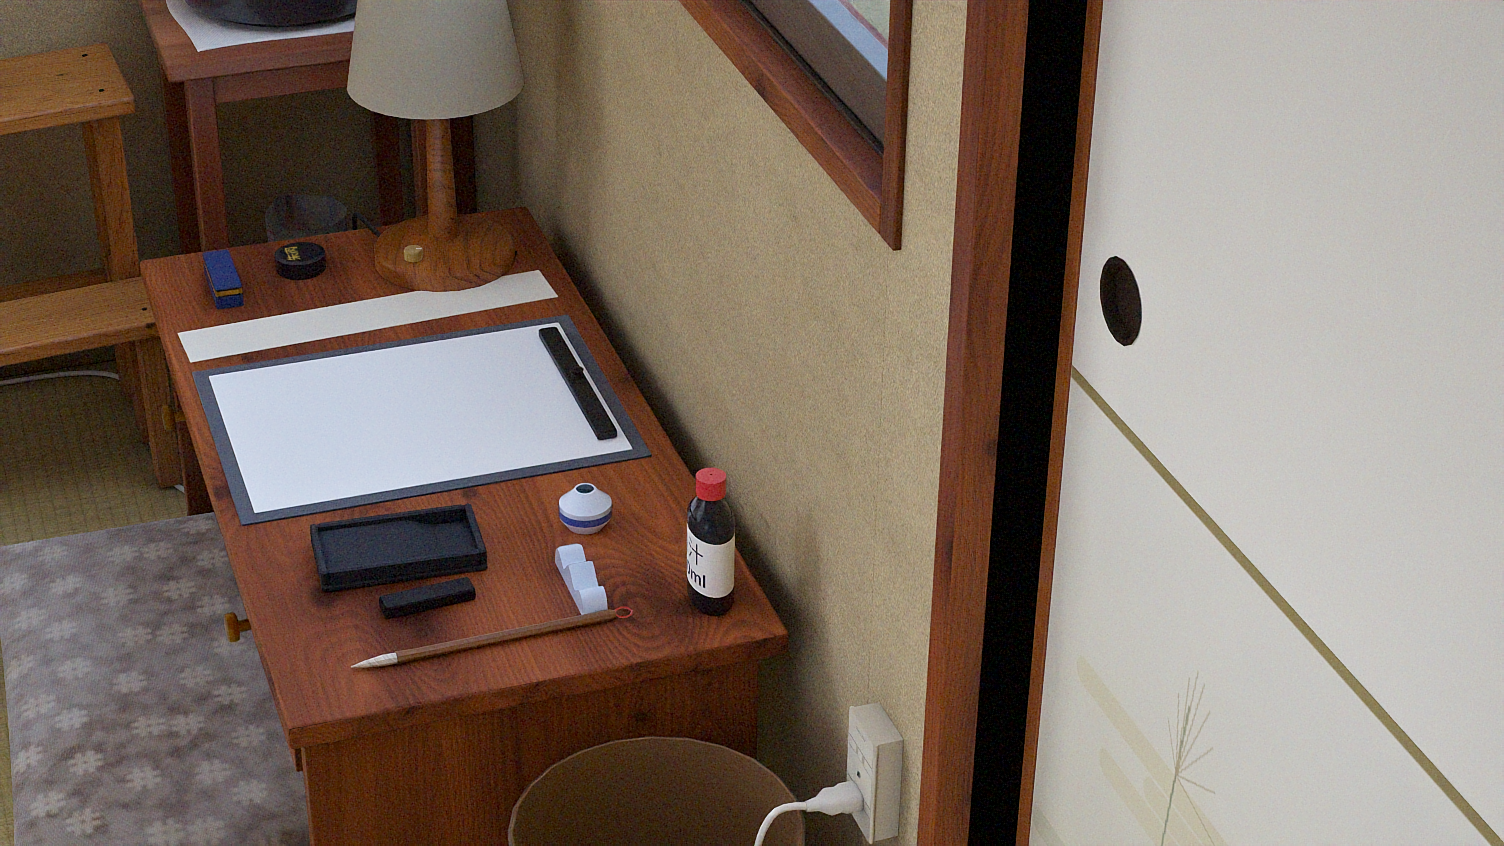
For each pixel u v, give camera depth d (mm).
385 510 2200
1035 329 1672
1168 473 1562
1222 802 1562
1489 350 1215
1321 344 1363
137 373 2860
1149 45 1496
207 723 2313
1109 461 1639
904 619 1871
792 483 2073
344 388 2368
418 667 2010
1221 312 1465
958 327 1666
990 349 1668
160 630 2433
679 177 2239
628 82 2346
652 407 2448
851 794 1949
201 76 2593
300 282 2549
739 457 2202
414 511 2162
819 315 1943
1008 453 1715
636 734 2094
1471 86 1194
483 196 3025
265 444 2283
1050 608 1768
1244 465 1468
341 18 2684
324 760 2003
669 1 2183
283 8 2626
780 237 2001
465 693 1983
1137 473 1603
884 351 1822
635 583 2112
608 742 2029
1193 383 1512
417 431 2305
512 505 2209
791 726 2183
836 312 1905
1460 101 1204
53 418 2960
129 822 2202
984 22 1548
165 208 3003
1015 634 1797
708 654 2040
